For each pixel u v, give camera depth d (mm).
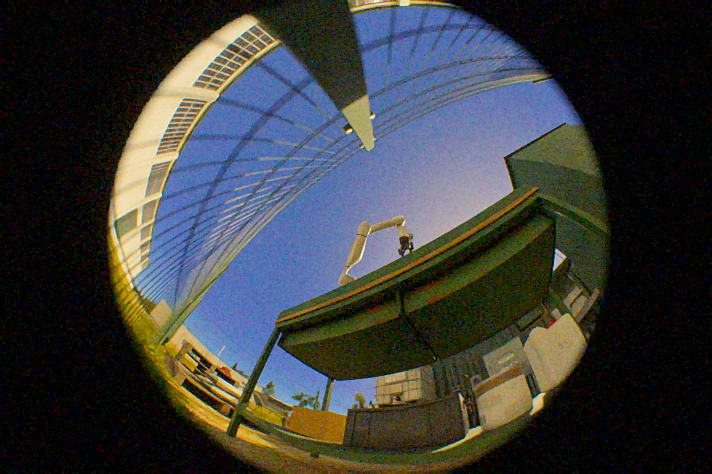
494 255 526
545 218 417
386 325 637
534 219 468
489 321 607
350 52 97
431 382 2492
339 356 795
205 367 1180
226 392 740
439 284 616
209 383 665
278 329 909
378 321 647
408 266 695
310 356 841
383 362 791
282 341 875
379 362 793
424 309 584
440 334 650
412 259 718
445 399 295
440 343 684
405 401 1856
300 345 791
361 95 219
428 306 576
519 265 470
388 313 655
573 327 152
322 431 367
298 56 76
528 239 439
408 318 641
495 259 509
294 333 898
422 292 640
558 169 408
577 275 1574
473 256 630
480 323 612
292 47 61
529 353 279
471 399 1818
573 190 341
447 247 630
